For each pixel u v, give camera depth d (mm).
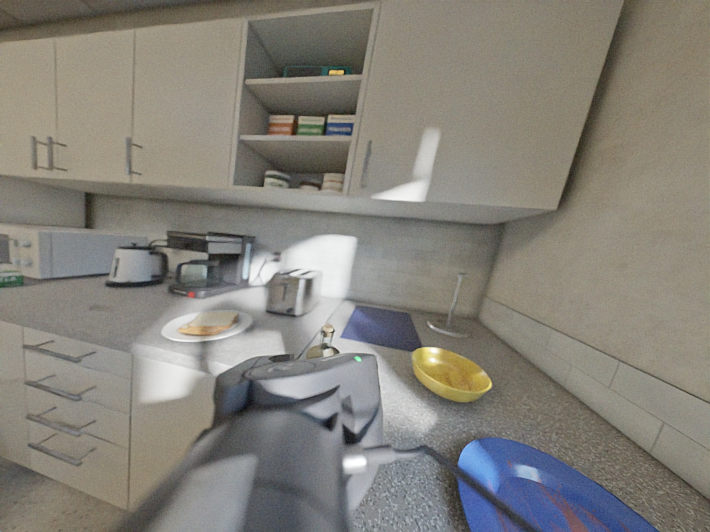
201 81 666
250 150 734
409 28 537
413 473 245
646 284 354
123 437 548
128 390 524
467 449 268
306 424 75
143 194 1029
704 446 261
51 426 533
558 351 482
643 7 457
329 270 991
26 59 796
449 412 346
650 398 317
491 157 533
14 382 615
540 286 582
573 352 448
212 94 663
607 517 214
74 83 765
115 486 577
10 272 693
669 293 324
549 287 551
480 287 869
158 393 505
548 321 533
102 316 555
